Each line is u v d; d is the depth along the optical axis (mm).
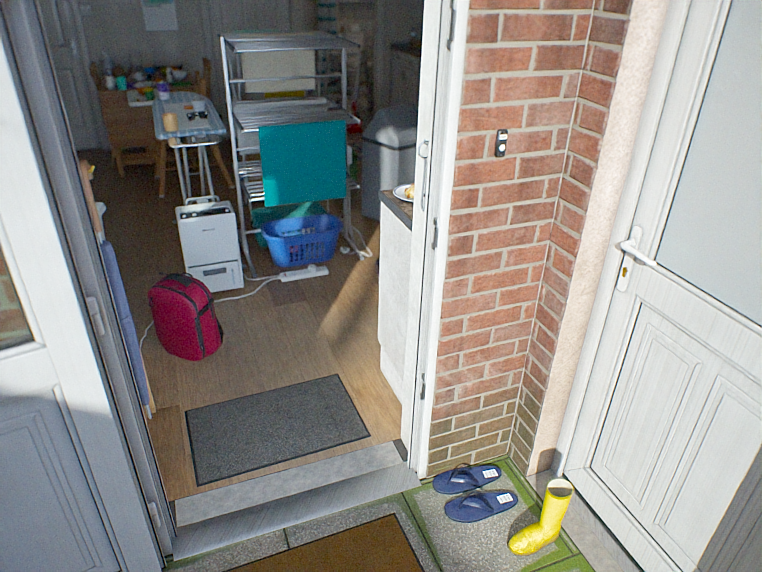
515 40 1406
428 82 1568
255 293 3321
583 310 1820
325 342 2919
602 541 1944
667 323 1592
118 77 4621
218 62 5615
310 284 3424
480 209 1629
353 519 2007
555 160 1637
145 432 1657
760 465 1379
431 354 1856
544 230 1756
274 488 2117
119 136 4744
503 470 2213
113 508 1517
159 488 1783
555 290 1801
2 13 966
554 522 1866
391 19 6025
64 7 4976
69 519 1476
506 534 1965
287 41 3113
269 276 3498
